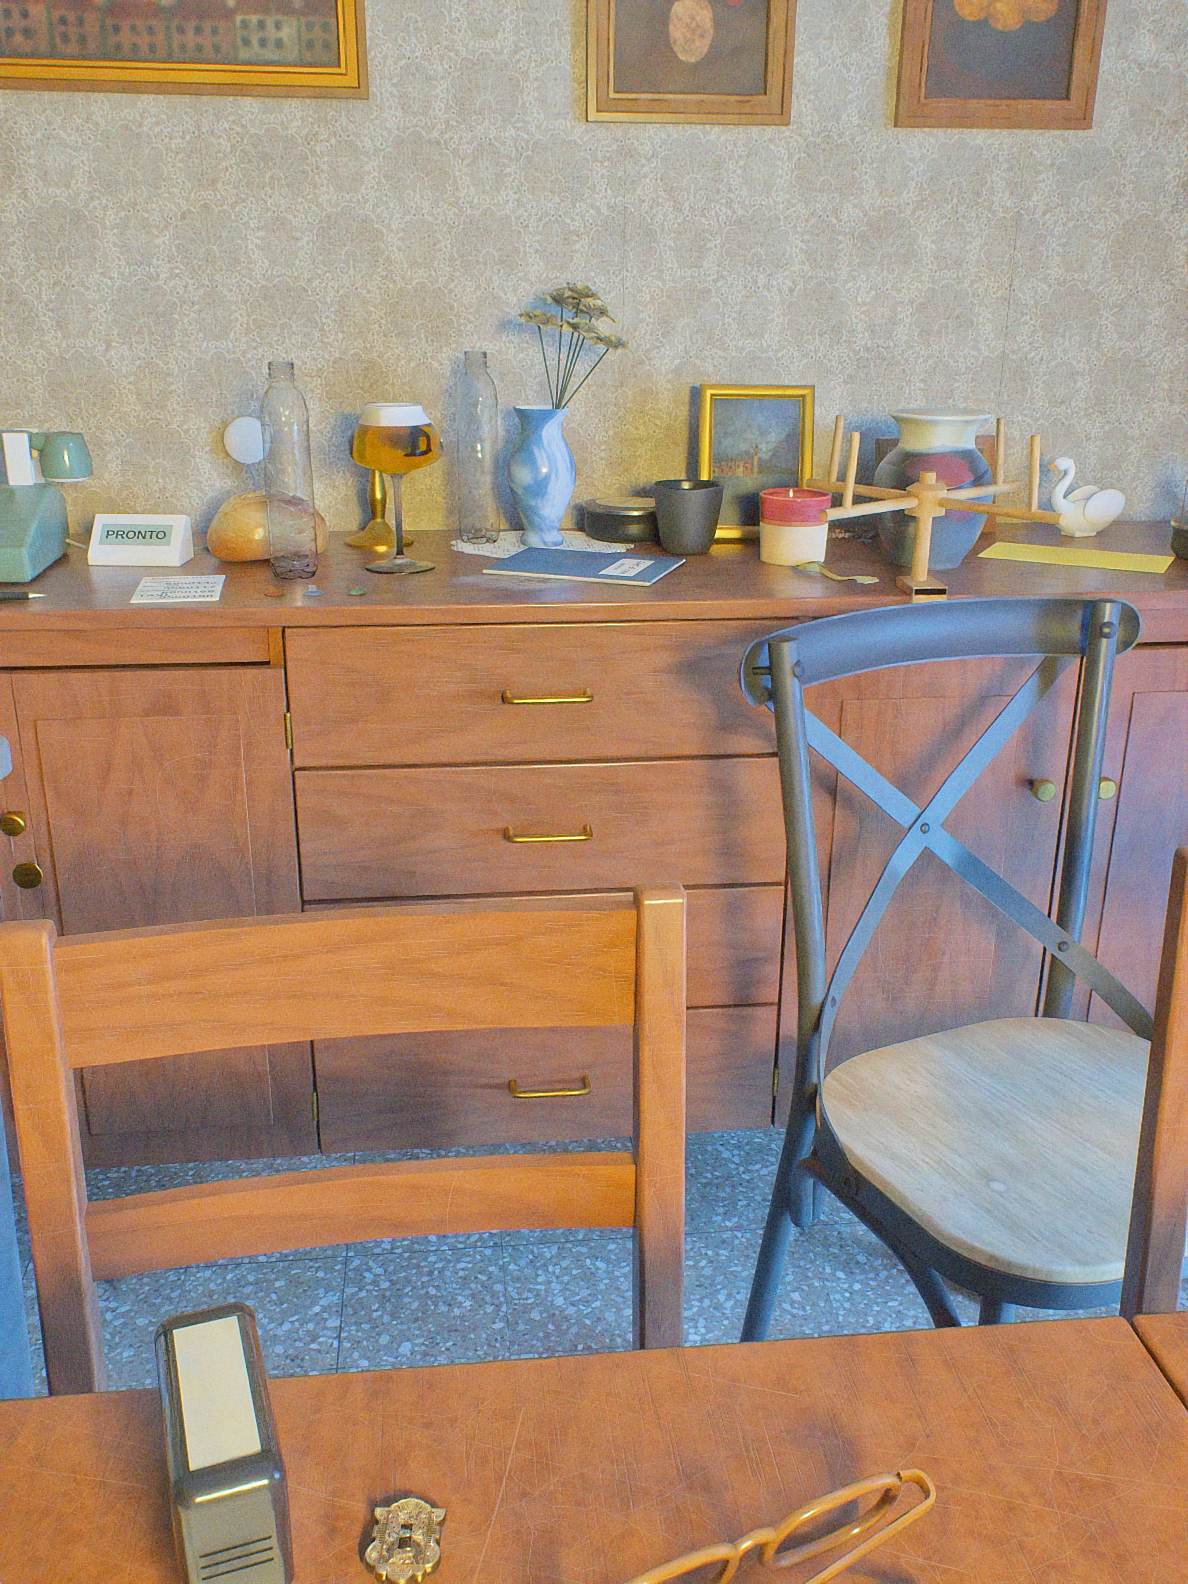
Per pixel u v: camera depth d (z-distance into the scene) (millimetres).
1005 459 2026
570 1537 511
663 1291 885
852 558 1782
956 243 1917
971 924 1739
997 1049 1476
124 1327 1718
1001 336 1966
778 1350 600
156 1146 1721
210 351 1858
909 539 1694
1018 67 1844
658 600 1549
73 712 1528
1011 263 1934
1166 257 1955
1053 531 1977
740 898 1695
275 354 1868
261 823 1595
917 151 1872
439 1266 1825
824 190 1875
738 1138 2099
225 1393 472
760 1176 2011
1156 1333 612
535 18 1768
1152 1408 572
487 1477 536
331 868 1623
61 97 1741
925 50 1816
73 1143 803
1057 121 1861
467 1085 1741
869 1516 509
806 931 1359
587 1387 579
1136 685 1657
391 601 1531
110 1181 1991
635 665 1581
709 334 1921
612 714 1597
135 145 1767
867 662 1412
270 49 1741
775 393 1863
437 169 1814
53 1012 778
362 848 1619
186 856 1595
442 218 1834
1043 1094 1389
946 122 1846
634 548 1836
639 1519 519
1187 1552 508
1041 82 1853
